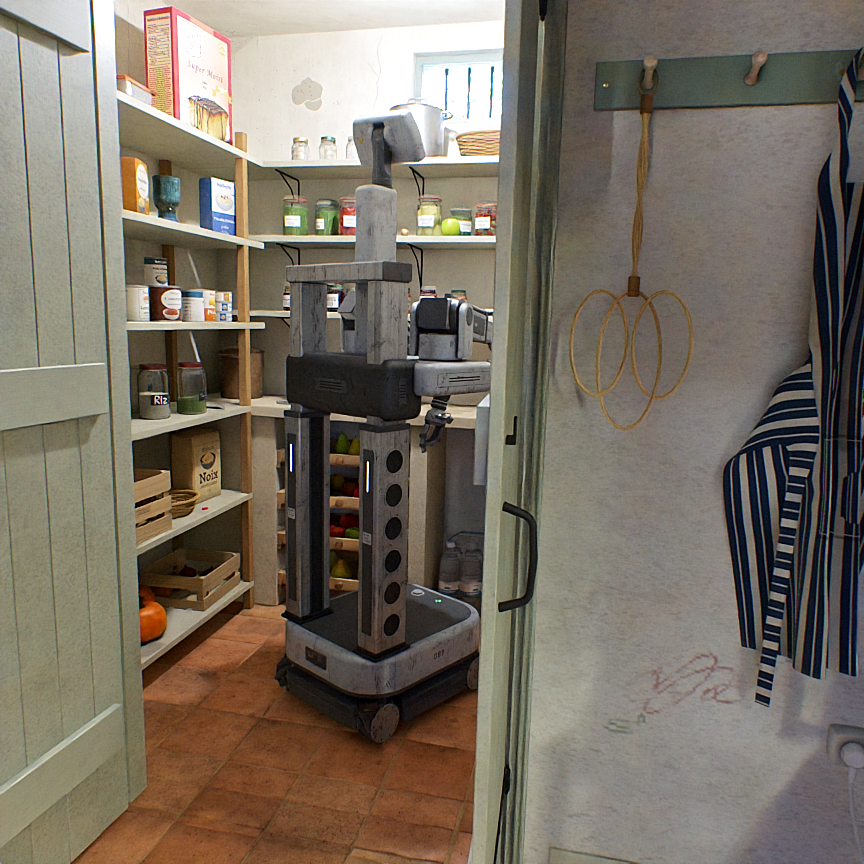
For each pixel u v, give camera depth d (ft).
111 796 5.533
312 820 5.725
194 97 8.289
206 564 10.039
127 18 8.328
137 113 6.957
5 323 4.307
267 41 9.965
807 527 4.017
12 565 4.485
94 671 5.255
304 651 7.109
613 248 4.298
